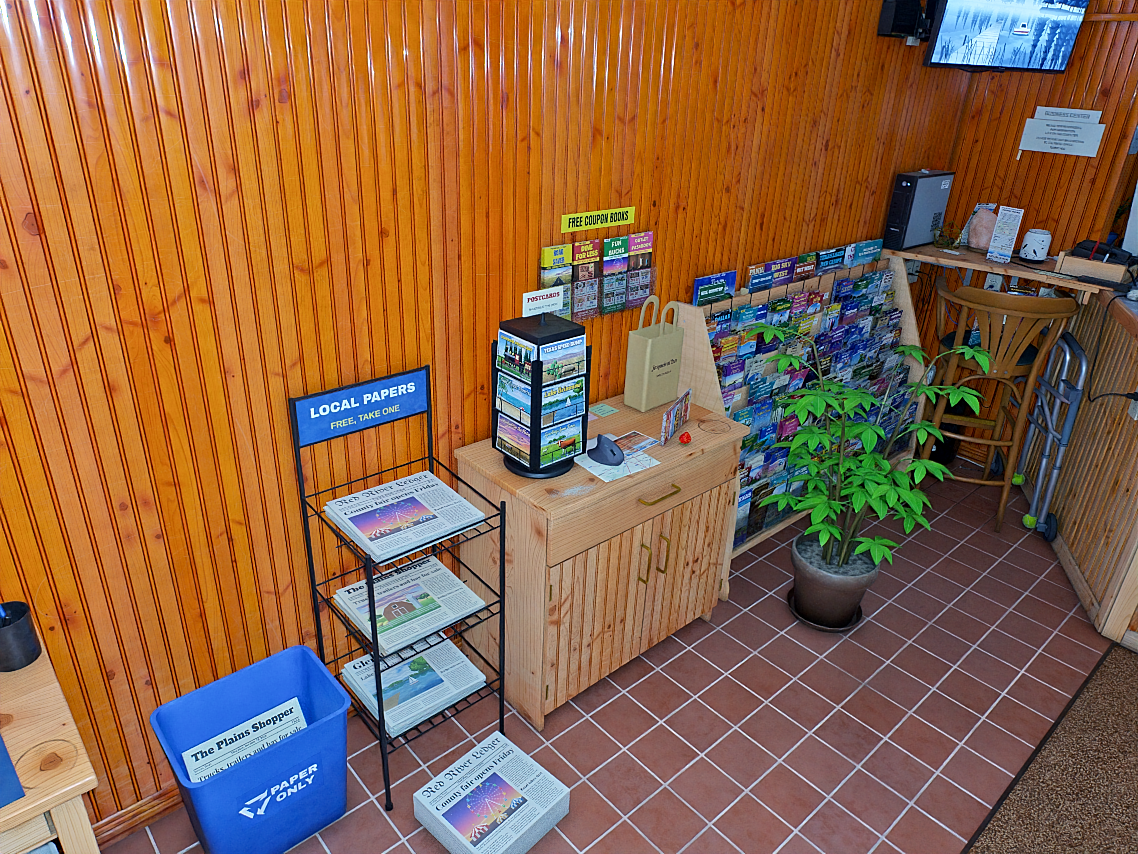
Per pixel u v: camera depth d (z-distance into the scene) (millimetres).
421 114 1805
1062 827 2055
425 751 2199
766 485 2877
